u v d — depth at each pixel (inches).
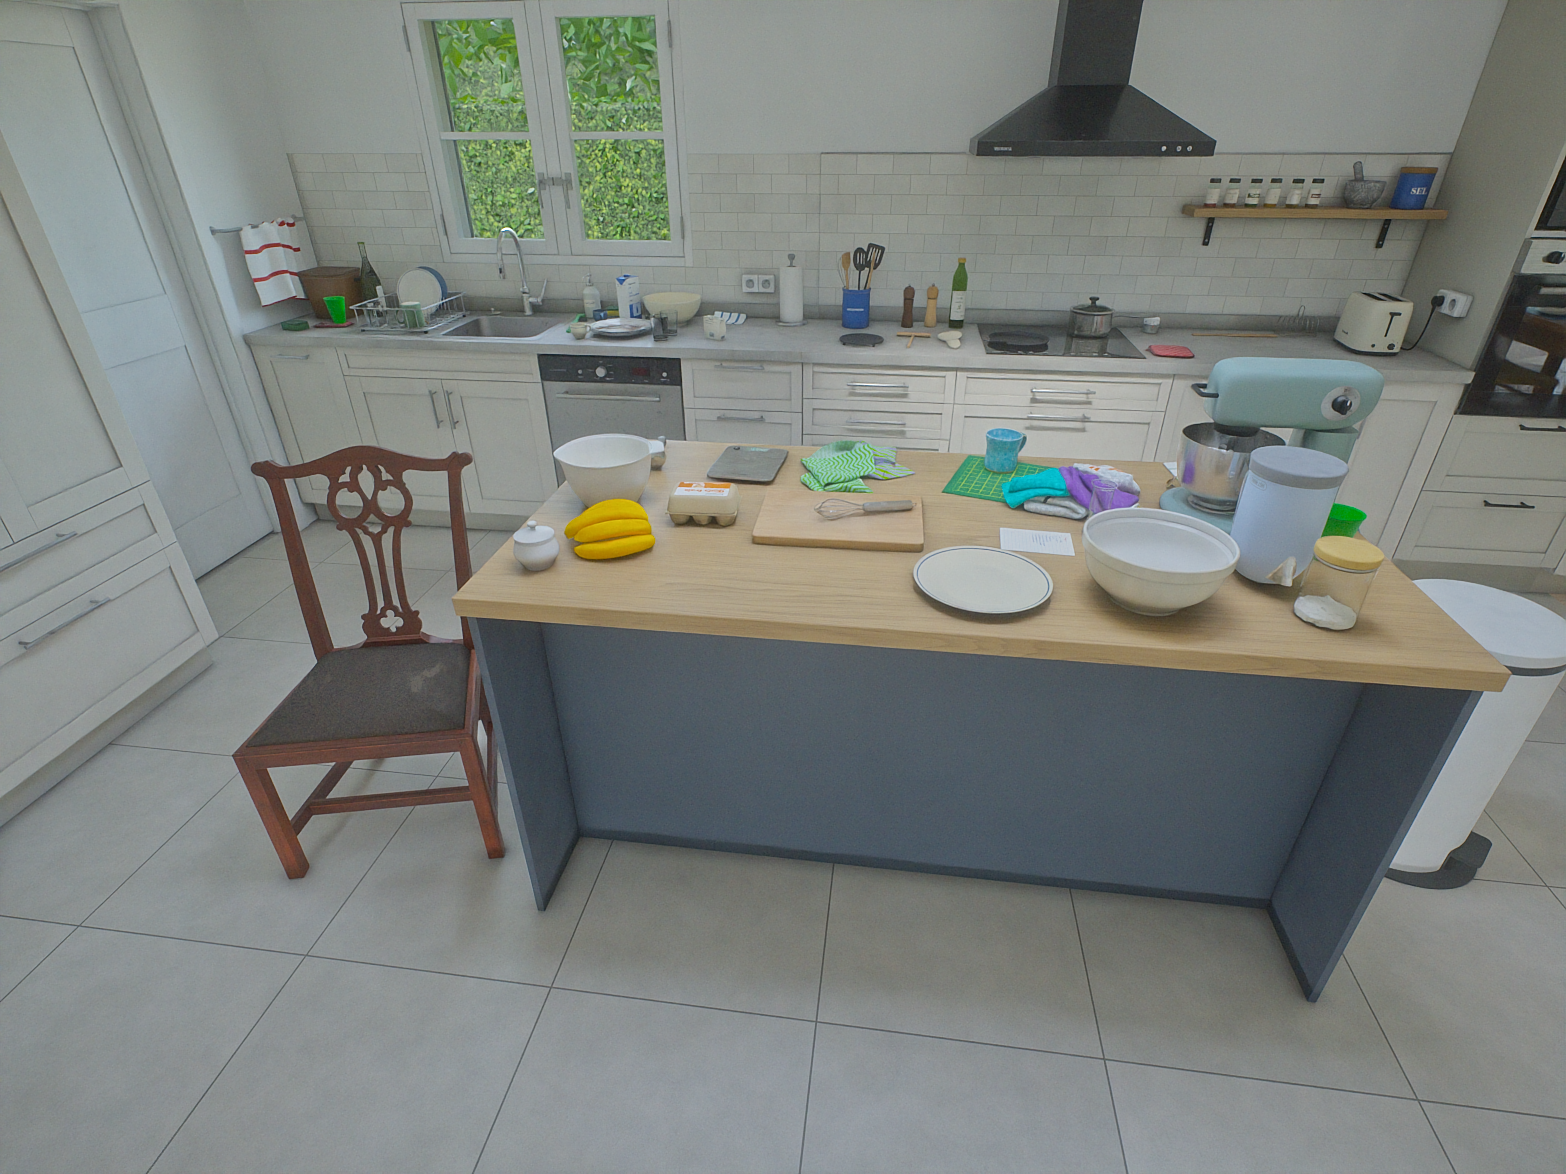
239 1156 59.48
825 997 70.14
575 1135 60.64
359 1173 58.49
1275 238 127.94
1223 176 124.73
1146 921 76.70
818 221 135.94
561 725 78.31
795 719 73.95
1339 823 66.60
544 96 132.25
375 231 146.87
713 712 74.86
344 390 137.78
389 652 83.76
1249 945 74.43
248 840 85.75
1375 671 52.09
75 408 90.05
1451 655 52.57
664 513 72.12
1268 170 123.55
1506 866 82.21
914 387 124.41
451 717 76.24
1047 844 77.45
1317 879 69.30
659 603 58.60
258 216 137.01
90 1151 59.80
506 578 61.90
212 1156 59.48
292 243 141.60
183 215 123.60
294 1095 63.20
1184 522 59.86
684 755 78.08
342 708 76.53
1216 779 70.86
